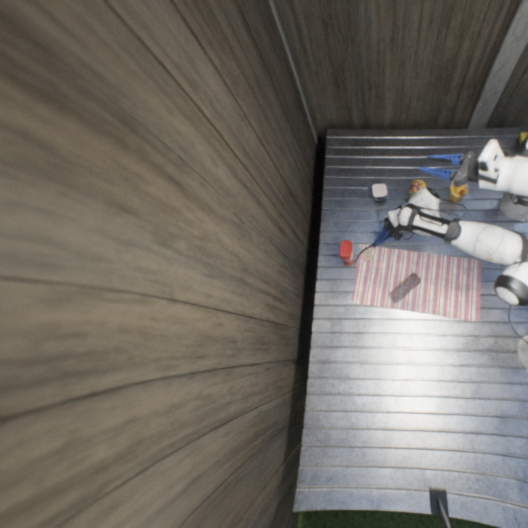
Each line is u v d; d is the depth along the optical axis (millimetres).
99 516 574
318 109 1606
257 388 1036
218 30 807
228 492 913
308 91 1501
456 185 830
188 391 682
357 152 1487
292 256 1373
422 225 937
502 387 1160
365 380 1174
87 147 488
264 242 1052
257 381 1034
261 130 1004
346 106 1579
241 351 895
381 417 1136
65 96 483
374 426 1127
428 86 1452
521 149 740
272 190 1112
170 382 629
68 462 509
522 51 1296
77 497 536
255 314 982
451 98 1517
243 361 910
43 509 509
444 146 1488
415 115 1623
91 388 494
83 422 506
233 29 895
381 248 1334
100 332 489
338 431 1125
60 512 526
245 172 907
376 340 1217
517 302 793
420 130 1518
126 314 519
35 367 444
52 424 480
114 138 519
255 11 1044
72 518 541
